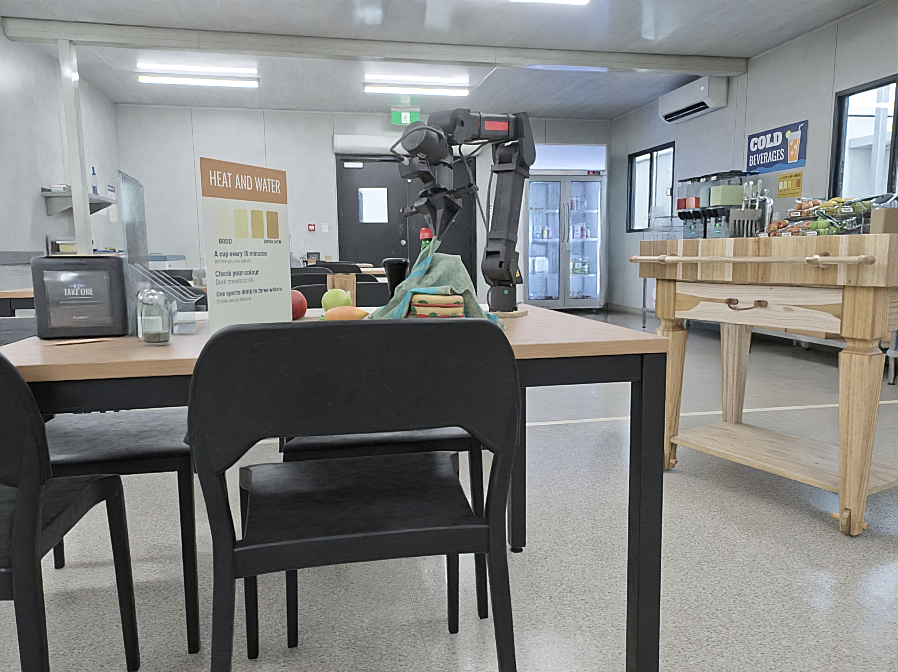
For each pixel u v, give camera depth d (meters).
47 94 6.064
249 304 1.139
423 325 0.924
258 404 0.922
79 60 6.386
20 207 5.395
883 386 4.243
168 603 1.712
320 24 5.388
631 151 8.888
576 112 8.939
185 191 8.424
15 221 5.294
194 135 8.368
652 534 1.186
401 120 8.525
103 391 0.974
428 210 1.280
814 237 2.021
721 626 1.582
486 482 2.558
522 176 1.531
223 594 0.981
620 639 1.531
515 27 5.506
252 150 8.525
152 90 7.547
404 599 1.711
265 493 1.210
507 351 0.996
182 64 6.510
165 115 8.276
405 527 1.051
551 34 5.697
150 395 0.988
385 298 1.998
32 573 0.942
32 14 5.178
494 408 1.010
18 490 0.924
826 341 4.785
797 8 5.204
